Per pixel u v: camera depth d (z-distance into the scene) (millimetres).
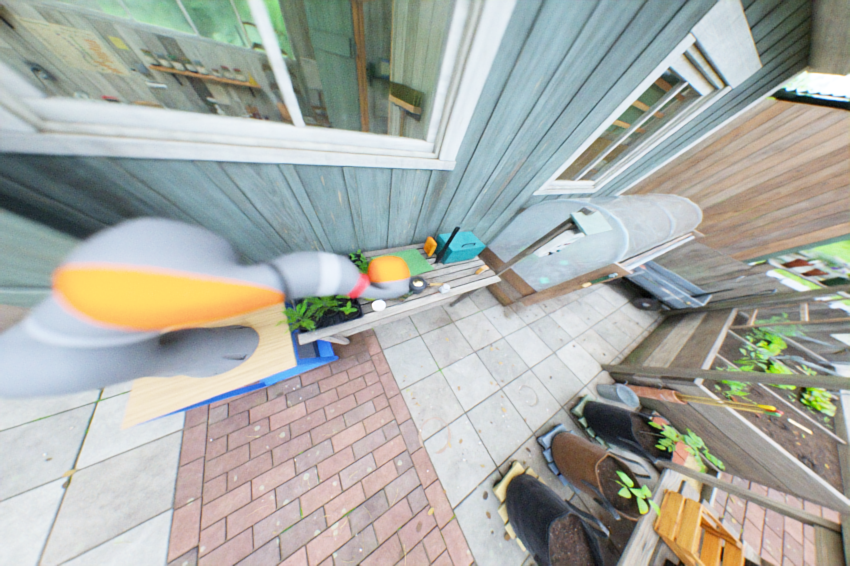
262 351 675
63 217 477
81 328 238
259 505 871
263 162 528
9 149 355
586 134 929
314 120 2488
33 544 715
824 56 978
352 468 1005
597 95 741
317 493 926
